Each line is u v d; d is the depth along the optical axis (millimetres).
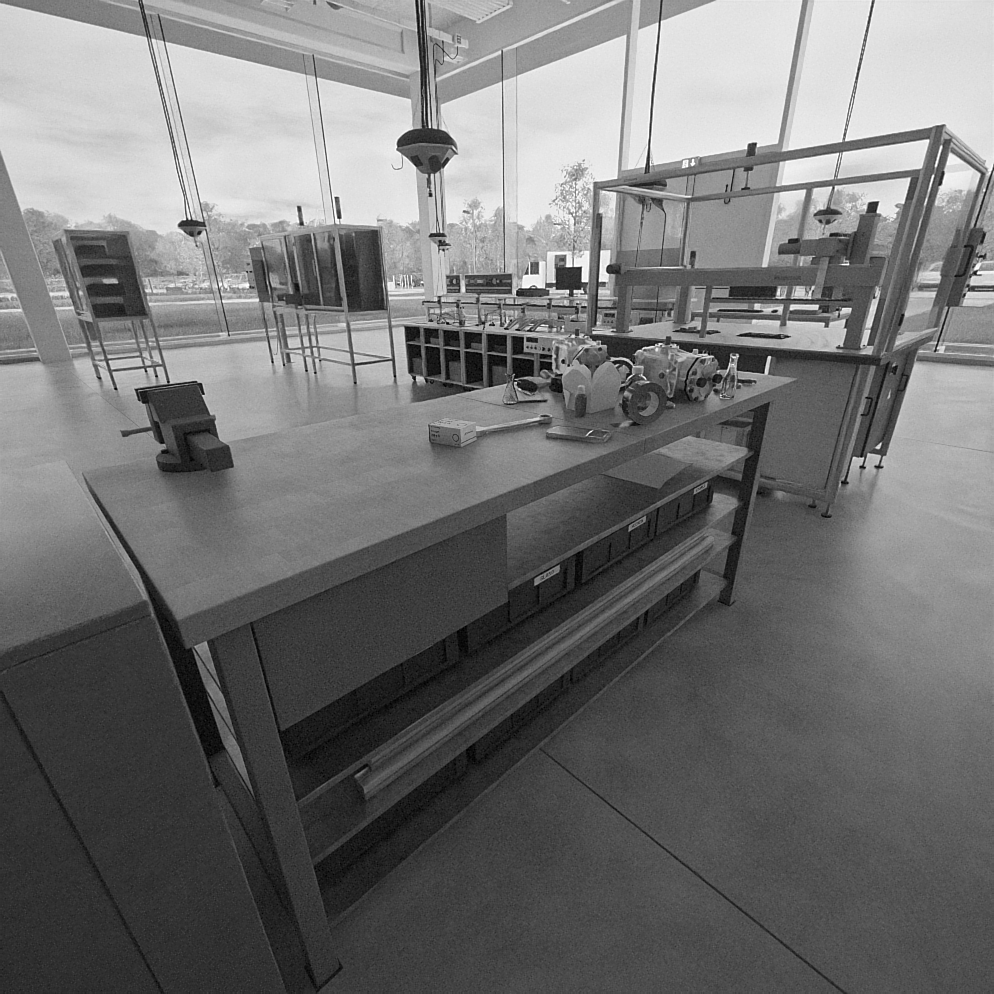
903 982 1047
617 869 1256
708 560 1952
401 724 1056
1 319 19235
